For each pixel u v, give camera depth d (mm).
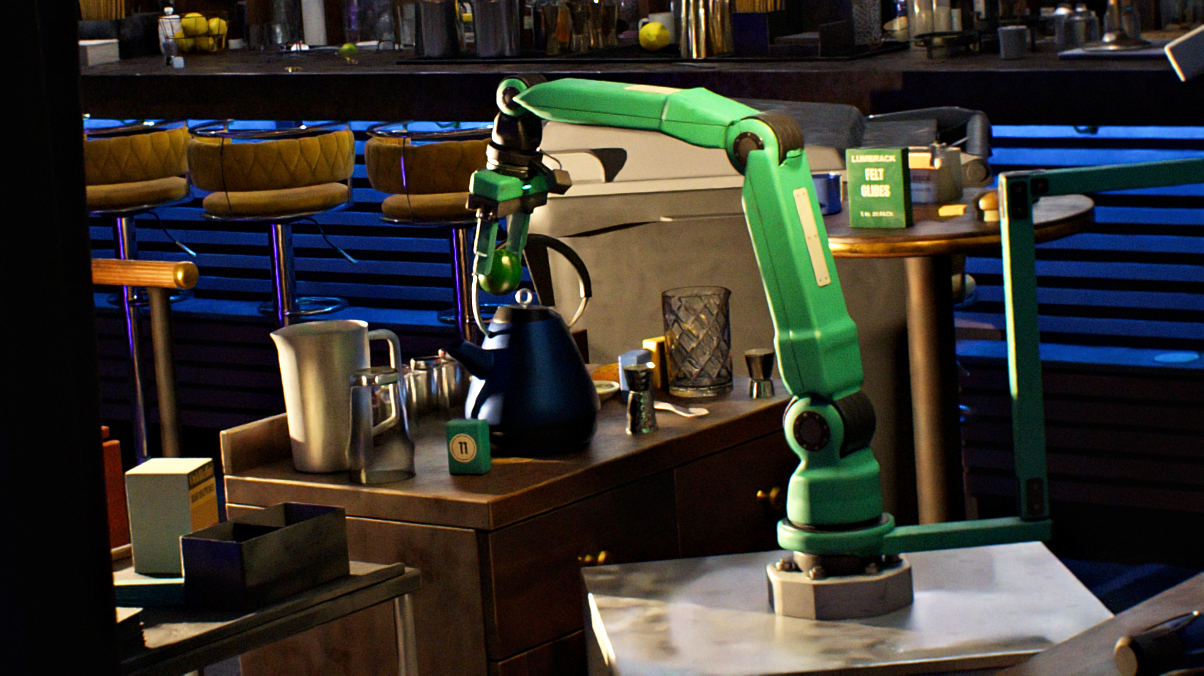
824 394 3975
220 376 9078
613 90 4097
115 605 1672
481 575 4301
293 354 4496
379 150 8051
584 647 4439
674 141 6023
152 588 4103
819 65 7833
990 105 7443
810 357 3977
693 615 4049
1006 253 3975
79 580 1520
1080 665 3241
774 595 4026
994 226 5253
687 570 4275
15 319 1499
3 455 1602
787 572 4036
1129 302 7500
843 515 3989
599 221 5999
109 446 5896
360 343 4507
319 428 4502
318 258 9024
